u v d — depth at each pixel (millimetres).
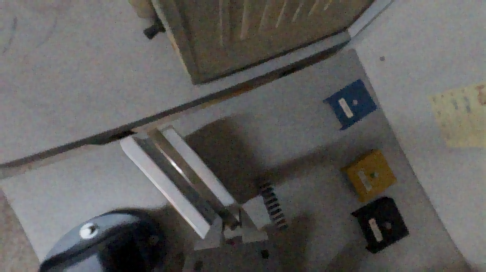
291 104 335
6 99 250
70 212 252
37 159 268
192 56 213
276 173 317
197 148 292
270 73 340
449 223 367
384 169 344
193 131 293
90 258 174
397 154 375
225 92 327
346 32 374
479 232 333
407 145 364
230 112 309
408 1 279
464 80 262
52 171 252
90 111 266
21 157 248
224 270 102
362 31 360
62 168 254
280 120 328
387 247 350
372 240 325
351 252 334
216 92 308
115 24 283
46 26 266
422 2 267
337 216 335
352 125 359
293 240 313
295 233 315
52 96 259
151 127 162
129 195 266
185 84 297
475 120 269
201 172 196
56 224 248
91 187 258
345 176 346
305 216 322
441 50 268
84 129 262
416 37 285
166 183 163
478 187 302
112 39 280
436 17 261
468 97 265
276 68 335
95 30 277
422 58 289
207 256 113
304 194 325
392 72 331
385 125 375
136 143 162
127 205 265
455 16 247
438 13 258
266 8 192
